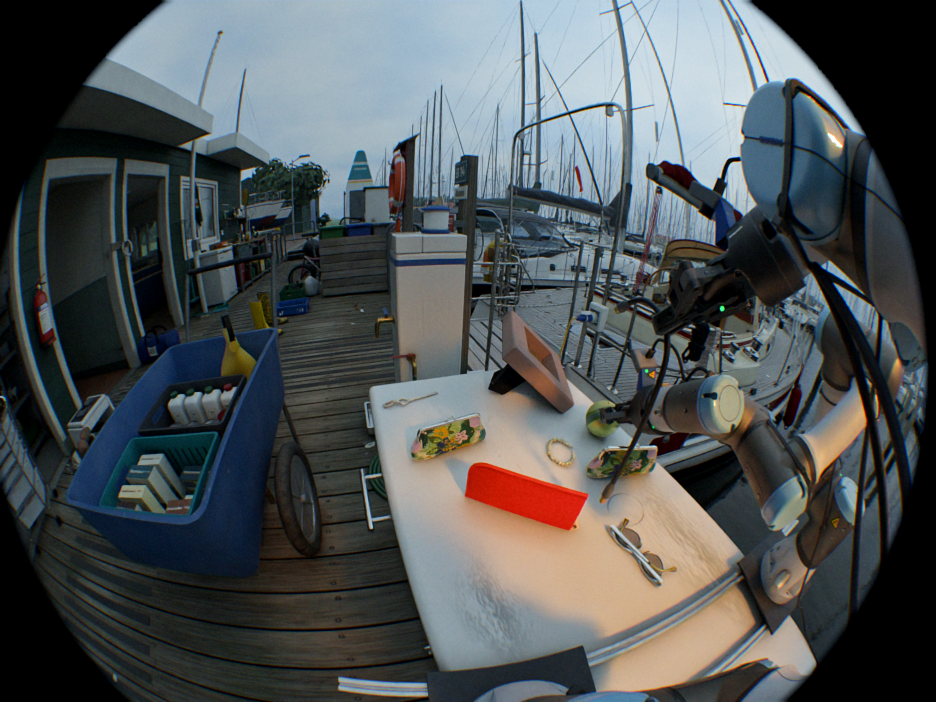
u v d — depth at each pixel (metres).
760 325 2.636
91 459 0.331
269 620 0.570
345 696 0.404
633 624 0.242
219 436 0.679
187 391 0.785
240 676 0.338
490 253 3.269
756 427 0.208
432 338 1.278
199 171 2.643
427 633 0.267
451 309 1.242
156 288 3.520
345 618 0.652
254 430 0.741
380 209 3.764
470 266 1.439
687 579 0.279
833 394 0.152
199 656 0.322
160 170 1.673
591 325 1.829
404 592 0.767
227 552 0.415
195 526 0.343
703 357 1.426
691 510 0.396
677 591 0.267
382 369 2.029
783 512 0.125
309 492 0.963
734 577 0.233
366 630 0.628
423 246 1.079
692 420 0.252
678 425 0.284
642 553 0.343
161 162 1.629
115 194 1.030
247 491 0.599
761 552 0.242
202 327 2.741
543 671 0.194
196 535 0.352
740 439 0.225
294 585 0.717
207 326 2.765
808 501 0.109
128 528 0.284
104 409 1.009
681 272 0.181
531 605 0.296
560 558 0.358
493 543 0.388
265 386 0.901
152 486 0.464
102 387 1.438
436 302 1.206
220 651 0.387
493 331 2.702
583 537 0.387
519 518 0.427
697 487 2.212
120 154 0.840
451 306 1.235
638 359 0.400
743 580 0.231
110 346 1.619
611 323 3.076
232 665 0.361
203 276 3.183
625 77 4.997
